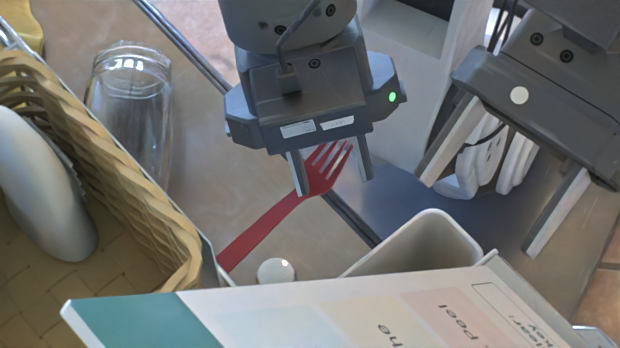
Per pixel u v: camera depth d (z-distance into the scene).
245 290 0.476
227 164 1.118
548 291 1.641
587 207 1.697
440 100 1.207
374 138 1.257
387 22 1.209
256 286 0.485
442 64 1.180
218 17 2.078
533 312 0.674
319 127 0.778
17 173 0.620
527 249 0.754
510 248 1.673
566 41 0.759
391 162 1.282
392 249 0.734
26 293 0.677
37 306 0.672
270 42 0.816
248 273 1.068
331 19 0.816
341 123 0.778
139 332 0.402
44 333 0.666
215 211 1.097
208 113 1.144
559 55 0.759
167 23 1.195
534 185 1.716
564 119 0.747
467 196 1.354
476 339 0.587
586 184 0.772
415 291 0.589
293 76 0.766
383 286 0.568
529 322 0.656
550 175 1.722
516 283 0.688
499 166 1.570
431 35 1.202
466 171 1.254
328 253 1.074
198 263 0.586
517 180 1.594
